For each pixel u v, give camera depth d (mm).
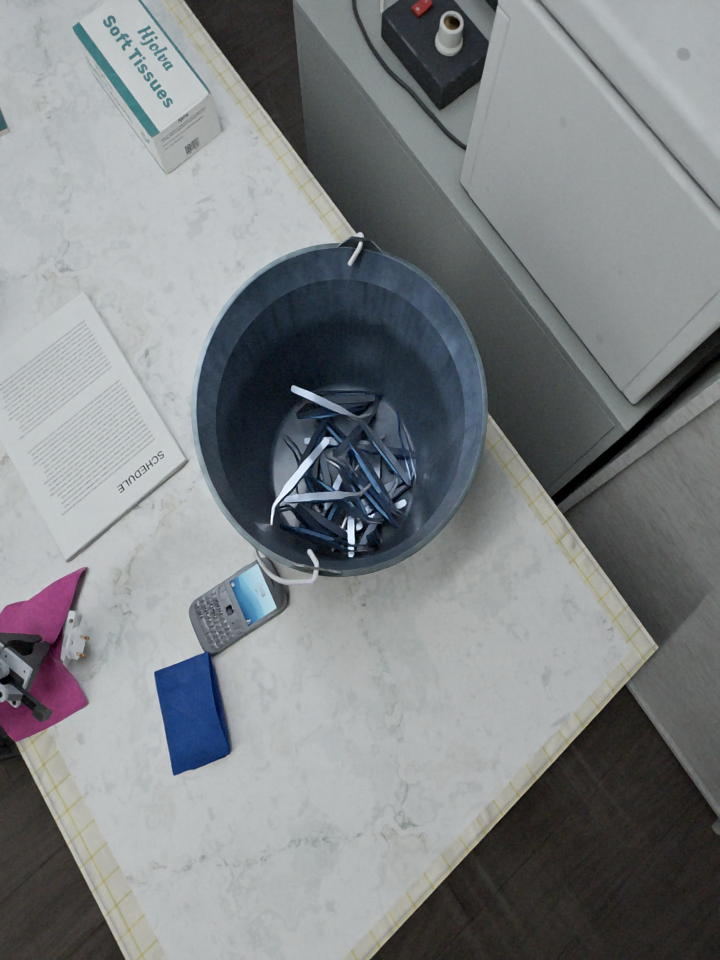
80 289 902
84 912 1377
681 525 913
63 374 860
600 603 818
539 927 1388
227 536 827
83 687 781
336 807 757
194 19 1014
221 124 969
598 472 1044
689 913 1400
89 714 774
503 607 814
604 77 641
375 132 1053
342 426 857
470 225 955
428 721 781
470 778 767
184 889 733
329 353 803
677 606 1051
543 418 1086
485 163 876
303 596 812
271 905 732
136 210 933
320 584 816
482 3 1050
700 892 1410
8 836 1408
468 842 751
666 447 845
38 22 1005
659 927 1393
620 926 1392
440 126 987
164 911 728
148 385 872
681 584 1002
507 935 1383
